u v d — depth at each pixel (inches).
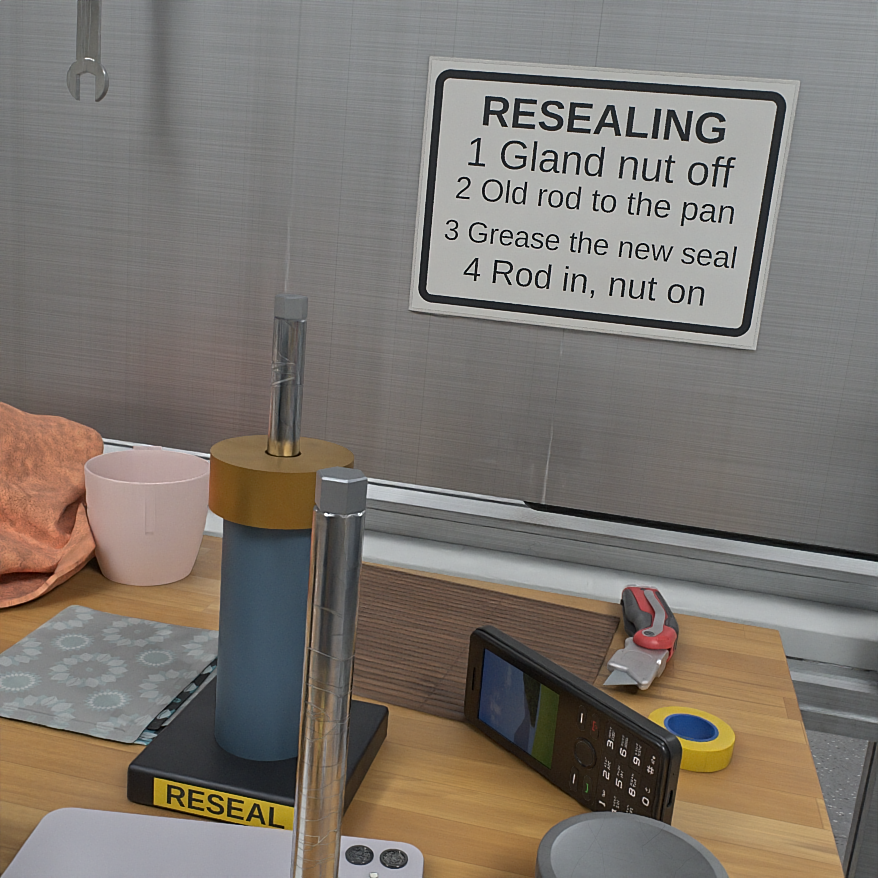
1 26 34.17
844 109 29.19
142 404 36.09
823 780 85.38
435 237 32.37
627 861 15.50
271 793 17.91
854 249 29.94
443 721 22.41
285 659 18.44
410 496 38.54
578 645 26.69
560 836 15.92
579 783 19.63
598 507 33.31
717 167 30.11
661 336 31.53
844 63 28.94
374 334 33.68
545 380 32.78
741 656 27.14
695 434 32.11
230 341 34.84
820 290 30.39
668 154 30.32
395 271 33.07
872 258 29.89
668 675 25.64
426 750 21.19
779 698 24.95
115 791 18.84
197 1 32.56
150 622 25.46
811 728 31.66
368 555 35.56
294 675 18.62
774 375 31.21
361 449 34.66
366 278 33.33
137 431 36.37
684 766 21.33
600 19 30.08
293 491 17.37
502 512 37.62
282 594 18.10
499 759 21.10
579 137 30.77
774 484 31.92
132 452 29.90
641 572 36.24
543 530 36.69
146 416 36.16
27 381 36.90
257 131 33.05
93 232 35.07
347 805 18.73
